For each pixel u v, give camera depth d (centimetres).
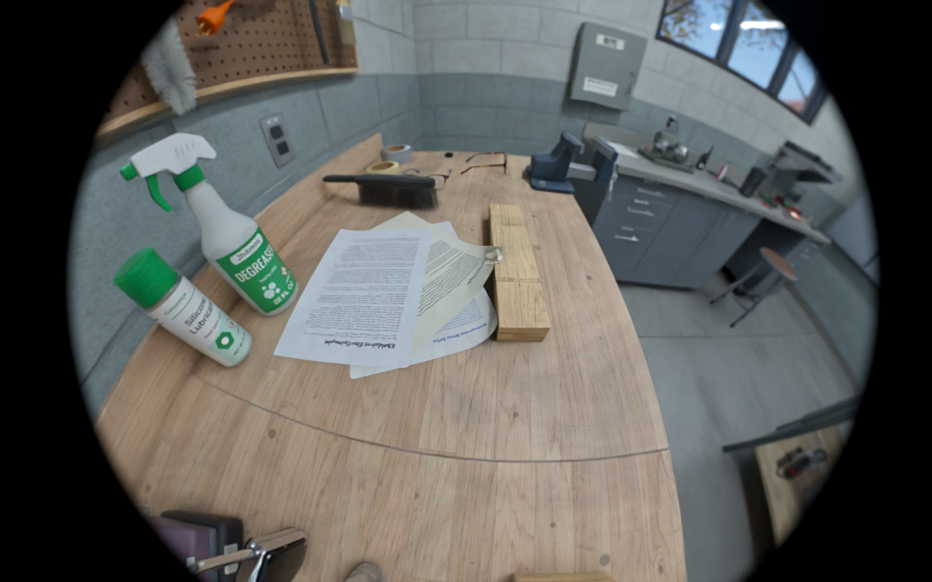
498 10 78.7
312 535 13.0
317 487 16.4
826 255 111.8
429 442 20.8
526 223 48.3
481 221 48.2
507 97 116.3
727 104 86.1
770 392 90.0
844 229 85.8
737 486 59.9
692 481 68.4
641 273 140.2
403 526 15.0
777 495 39.6
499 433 21.7
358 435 20.7
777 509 35.6
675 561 10.5
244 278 23.6
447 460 19.7
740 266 150.9
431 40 92.9
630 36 72.7
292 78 34.2
